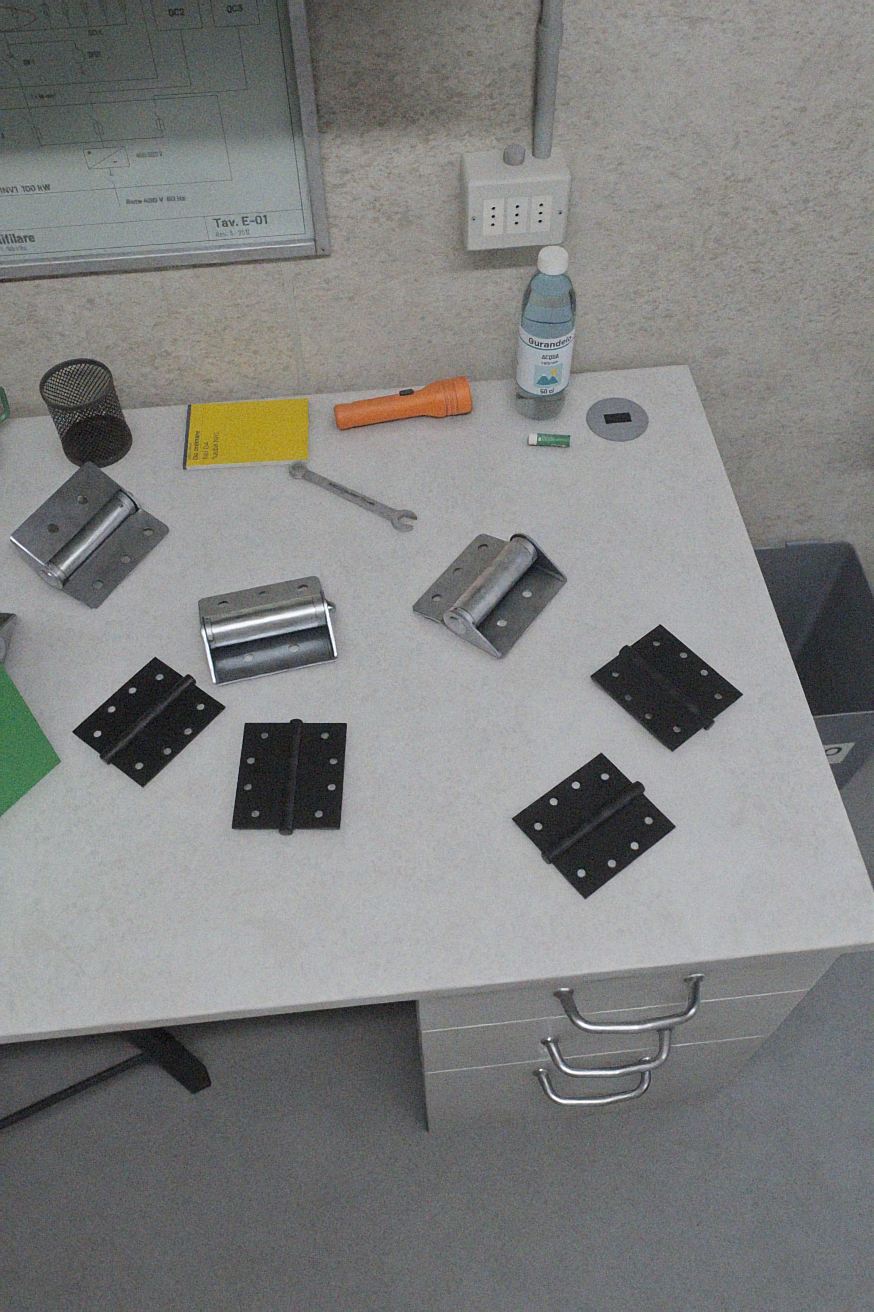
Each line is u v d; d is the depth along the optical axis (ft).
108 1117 5.155
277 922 3.165
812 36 3.488
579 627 3.754
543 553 3.825
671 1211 4.897
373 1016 5.408
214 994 3.048
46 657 3.711
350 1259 4.805
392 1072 5.255
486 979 3.063
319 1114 5.150
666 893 3.201
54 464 4.232
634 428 4.294
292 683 3.638
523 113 3.599
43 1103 4.660
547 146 3.630
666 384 4.446
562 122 3.639
